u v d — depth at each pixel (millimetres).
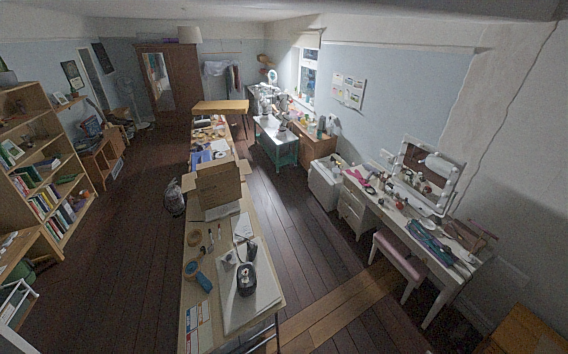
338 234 2110
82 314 1489
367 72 2065
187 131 4299
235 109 3849
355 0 448
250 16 3296
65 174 2313
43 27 2476
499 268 1249
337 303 1566
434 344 1359
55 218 1912
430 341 1376
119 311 1507
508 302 1256
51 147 2161
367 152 2233
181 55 3995
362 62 2110
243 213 1537
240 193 1604
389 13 664
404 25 1626
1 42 1913
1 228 1612
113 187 2718
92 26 3645
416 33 1546
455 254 1259
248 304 1013
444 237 1365
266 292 1061
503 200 1208
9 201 1568
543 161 1038
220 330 931
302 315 1496
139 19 3955
